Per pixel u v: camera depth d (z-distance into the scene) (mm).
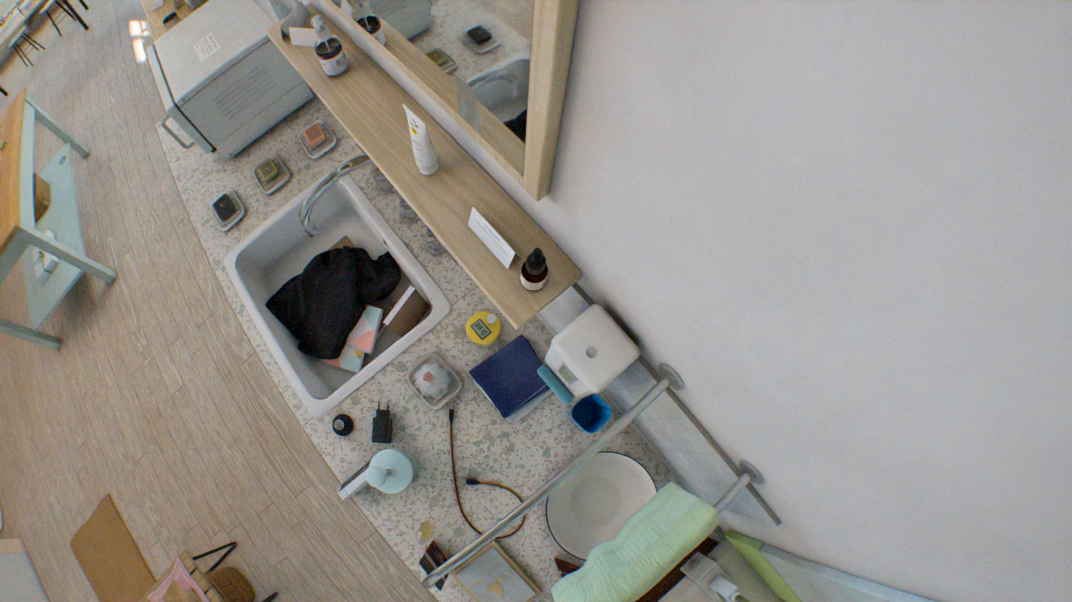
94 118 2185
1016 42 64
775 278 282
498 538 807
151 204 1961
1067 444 98
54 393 1648
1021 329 119
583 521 820
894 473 264
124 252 1882
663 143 292
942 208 139
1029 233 98
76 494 1504
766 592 766
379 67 691
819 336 274
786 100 185
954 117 110
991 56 78
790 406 359
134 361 1722
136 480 1562
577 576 600
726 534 800
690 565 838
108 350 1732
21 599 1053
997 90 84
